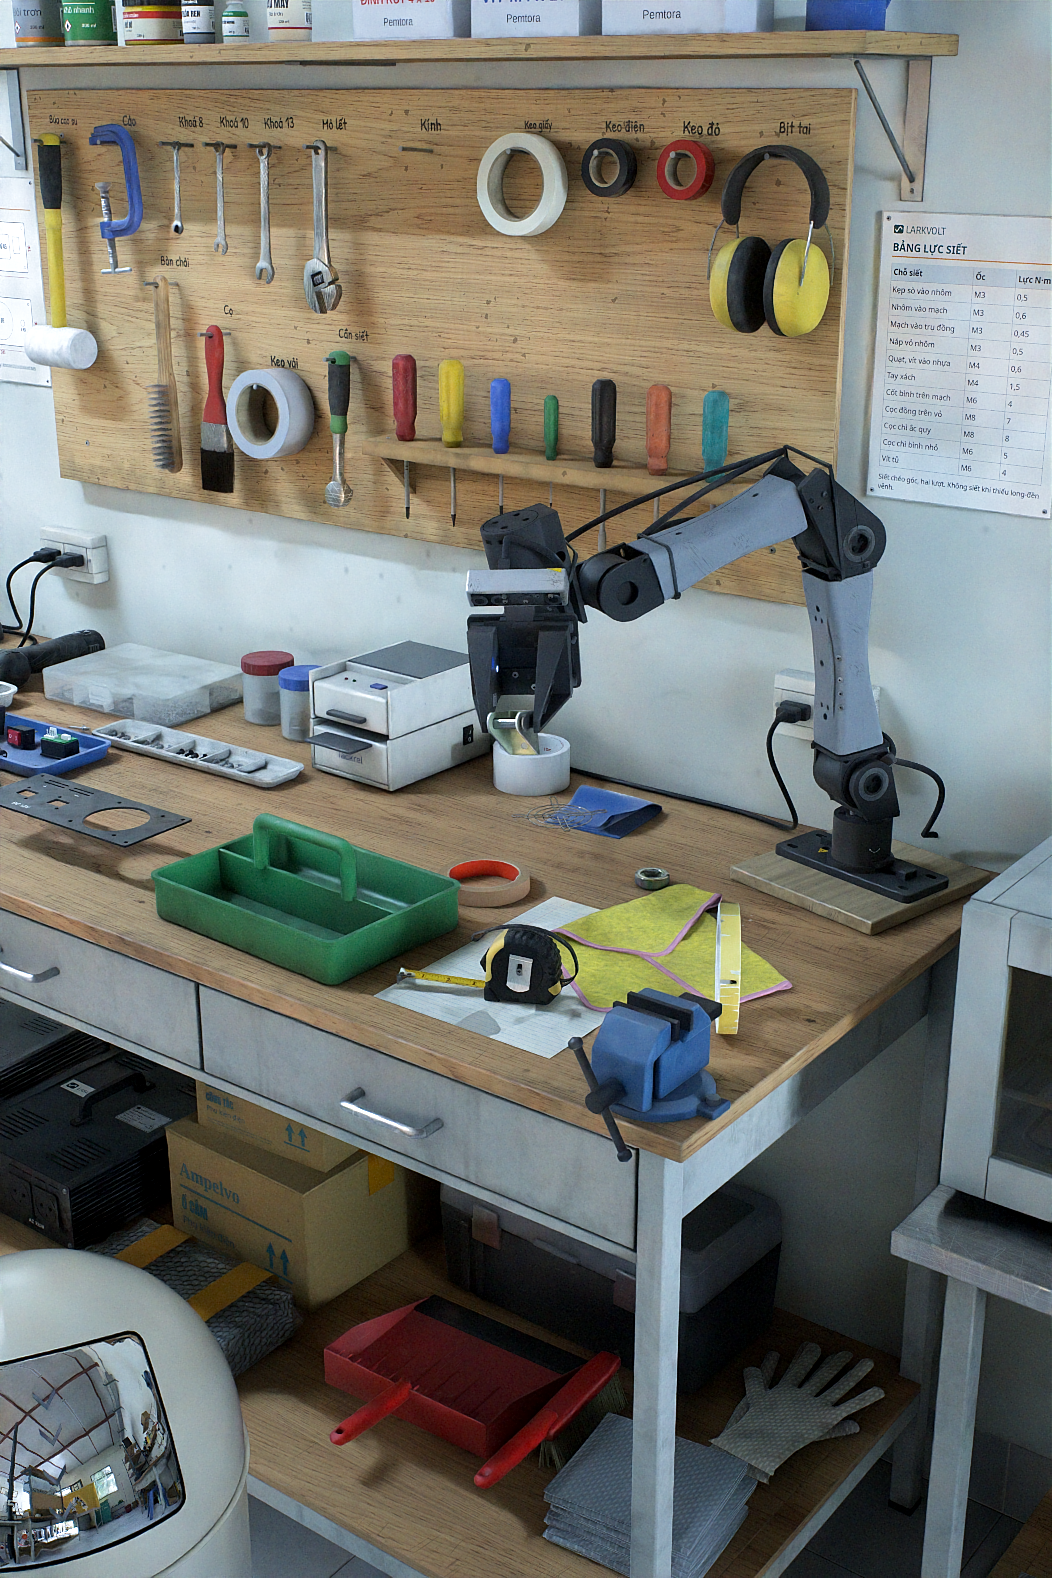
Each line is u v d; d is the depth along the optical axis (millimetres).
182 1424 1530
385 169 2314
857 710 1965
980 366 1953
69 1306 1541
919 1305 2249
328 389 2415
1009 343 1928
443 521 2415
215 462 2575
